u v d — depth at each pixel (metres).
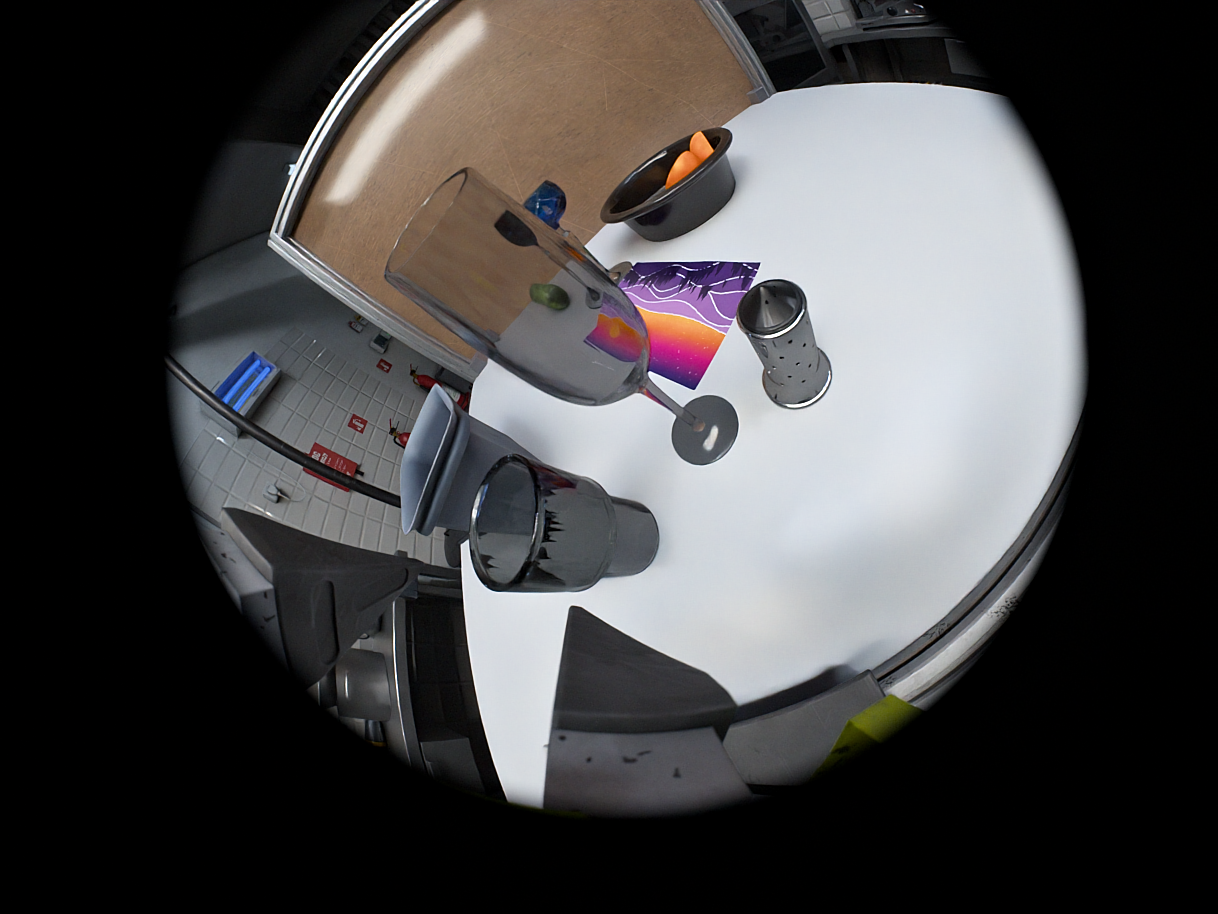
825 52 0.602
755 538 0.143
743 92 0.495
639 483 0.222
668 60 0.416
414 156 0.384
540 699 0.136
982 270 0.094
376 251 0.454
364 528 0.845
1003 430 0.062
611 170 0.551
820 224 0.223
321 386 1.071
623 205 0.451
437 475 0.183
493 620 0.227
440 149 0.400
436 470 0.181
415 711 0.338
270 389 0.726
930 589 0.058
